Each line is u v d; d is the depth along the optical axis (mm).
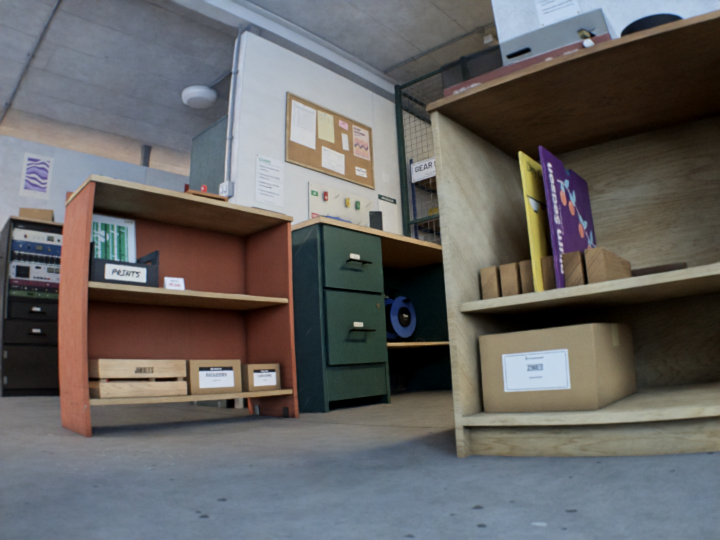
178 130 4549
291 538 553
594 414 865
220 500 721
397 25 3339
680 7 1236
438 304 3478
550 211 1038
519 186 1459
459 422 1034
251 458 1101
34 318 3211
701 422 769
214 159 2864
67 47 2925
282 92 3050
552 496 665
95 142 4467
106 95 3671
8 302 3055
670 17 822
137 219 1895
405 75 4044
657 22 825
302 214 3058
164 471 917
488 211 1270
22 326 3106
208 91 3865
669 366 1201
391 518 631
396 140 3970
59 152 3927
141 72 3458
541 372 999
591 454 886
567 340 970
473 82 1145
